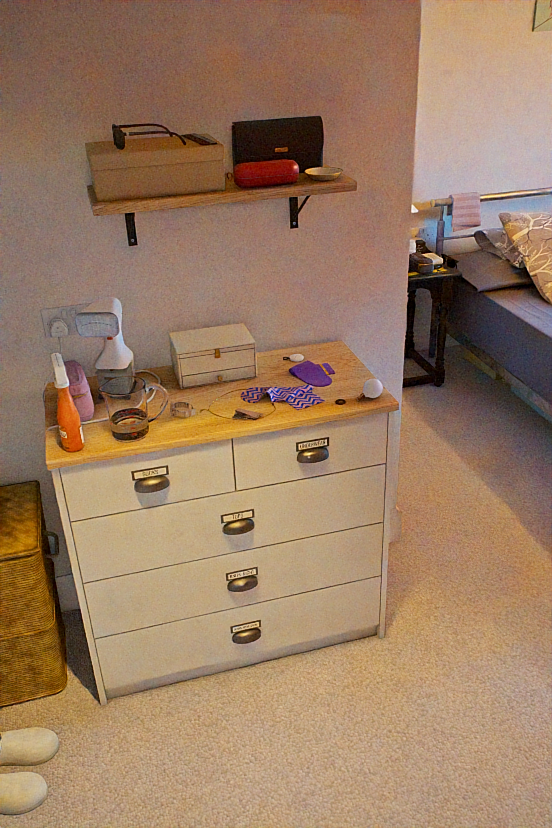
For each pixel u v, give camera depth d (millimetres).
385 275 2336
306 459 1986
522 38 3687
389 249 2300
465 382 3967
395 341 2456
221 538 2055
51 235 2008
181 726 2146
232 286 2215
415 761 2027
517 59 3728
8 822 1910
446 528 2898
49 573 2208
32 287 2057
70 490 1859
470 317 3777
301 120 1963
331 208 2189
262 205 2129
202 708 2199
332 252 2253
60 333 2101
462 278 3804
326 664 2329
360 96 2065
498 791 1944
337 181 1924
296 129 1959
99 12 1804
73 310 2100
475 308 3718
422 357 4097
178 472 1921
